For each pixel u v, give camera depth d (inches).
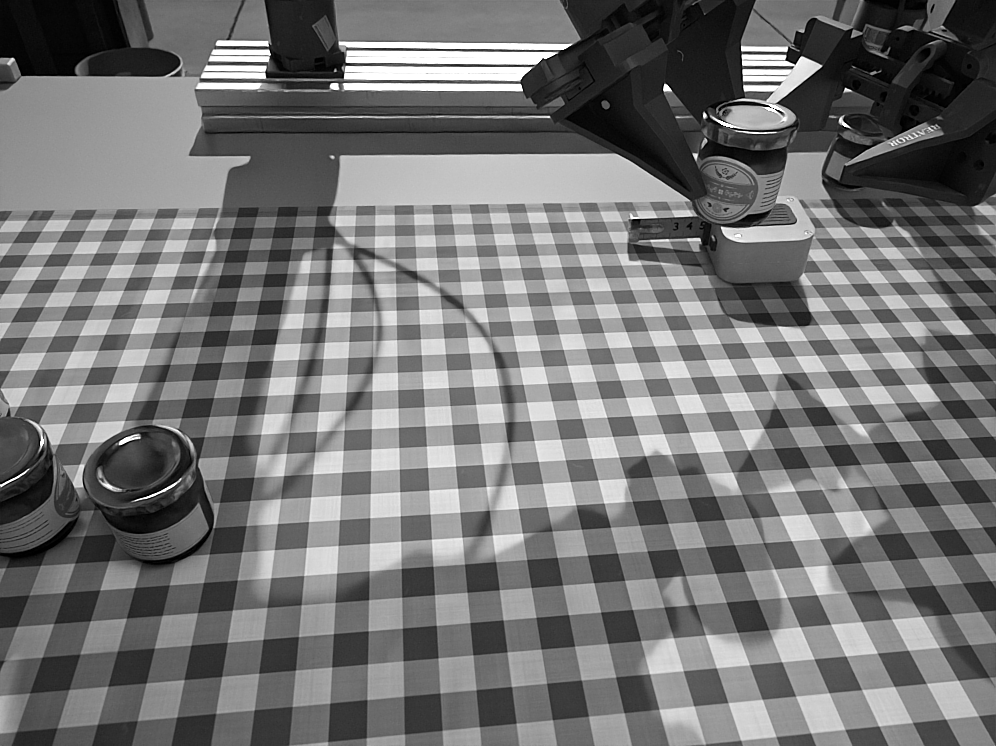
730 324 19.24
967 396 17.66
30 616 12.45
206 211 21.96
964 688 12.35
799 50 17.71
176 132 25.63
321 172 24.08
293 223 21.72
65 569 13.13
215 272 19.77
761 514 14.78
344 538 13.89
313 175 23.91
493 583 13.35
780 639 12.83
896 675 12.45
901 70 15.58
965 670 12.58
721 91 15.09
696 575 13.68
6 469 12.12
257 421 15.93
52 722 11.23
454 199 23.25
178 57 78.49
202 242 20.77
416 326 18.54
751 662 12.49
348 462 15.23
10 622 12.36
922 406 17.32
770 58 29.41
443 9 126.64
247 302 18.91
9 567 13.10
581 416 16.53
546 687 12.01
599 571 13.64
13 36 95.36
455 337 18.31
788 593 13.50
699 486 15.23
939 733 11.78
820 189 24.93
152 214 21.69
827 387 17.64
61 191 22.43
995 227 23.59
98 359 17.10
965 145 14.75
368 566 13.47
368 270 20.19
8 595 12.71
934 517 14.95
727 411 16.88
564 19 125.97
